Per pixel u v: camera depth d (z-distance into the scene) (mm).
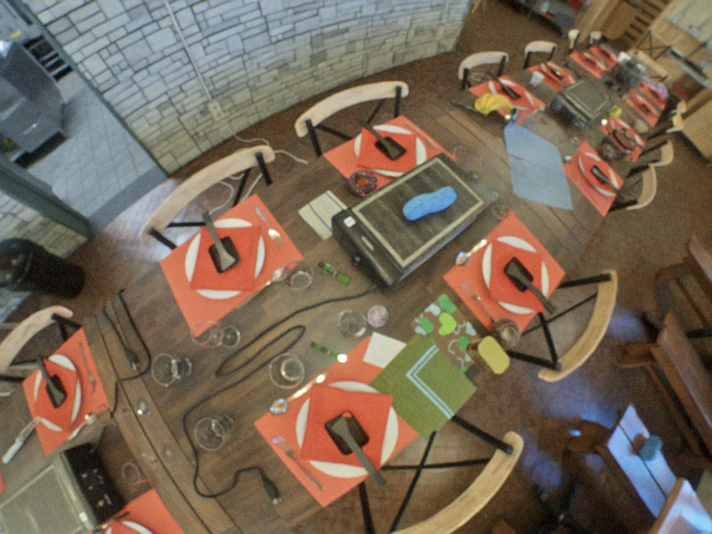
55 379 566
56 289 1221
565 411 1293
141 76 1036
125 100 1074
